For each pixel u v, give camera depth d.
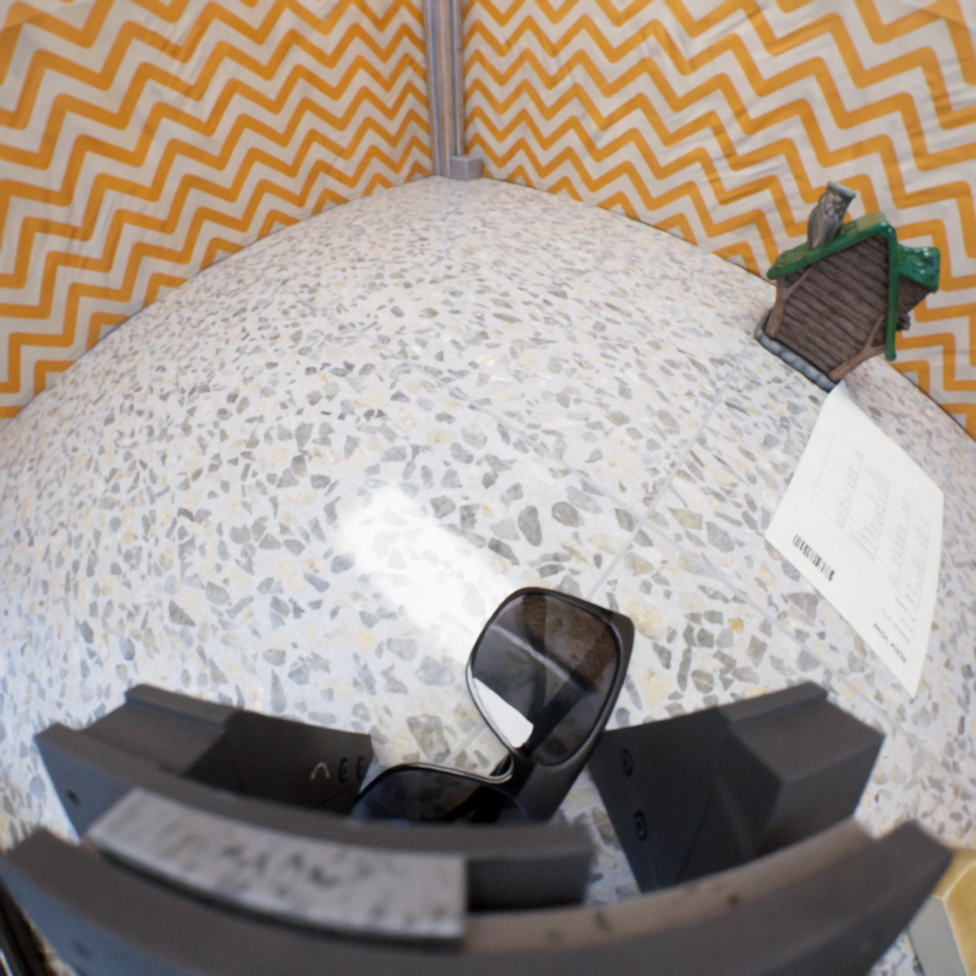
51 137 0.124
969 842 0.065
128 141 0.182
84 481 0.186
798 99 0.173
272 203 0.354
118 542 0.164
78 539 0.163
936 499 0.183
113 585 0.150
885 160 0.156
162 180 0.238
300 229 0.381
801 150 0.209
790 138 0.207
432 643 0.147
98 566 0.155
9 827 0.069
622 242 0.347
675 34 0.191
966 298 0.170
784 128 0.203
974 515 0.176
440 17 0.261
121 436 0.206
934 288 0.132
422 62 0.330
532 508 0.179
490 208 0.392
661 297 0.285
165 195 0.251
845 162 0.186
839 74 0.132
